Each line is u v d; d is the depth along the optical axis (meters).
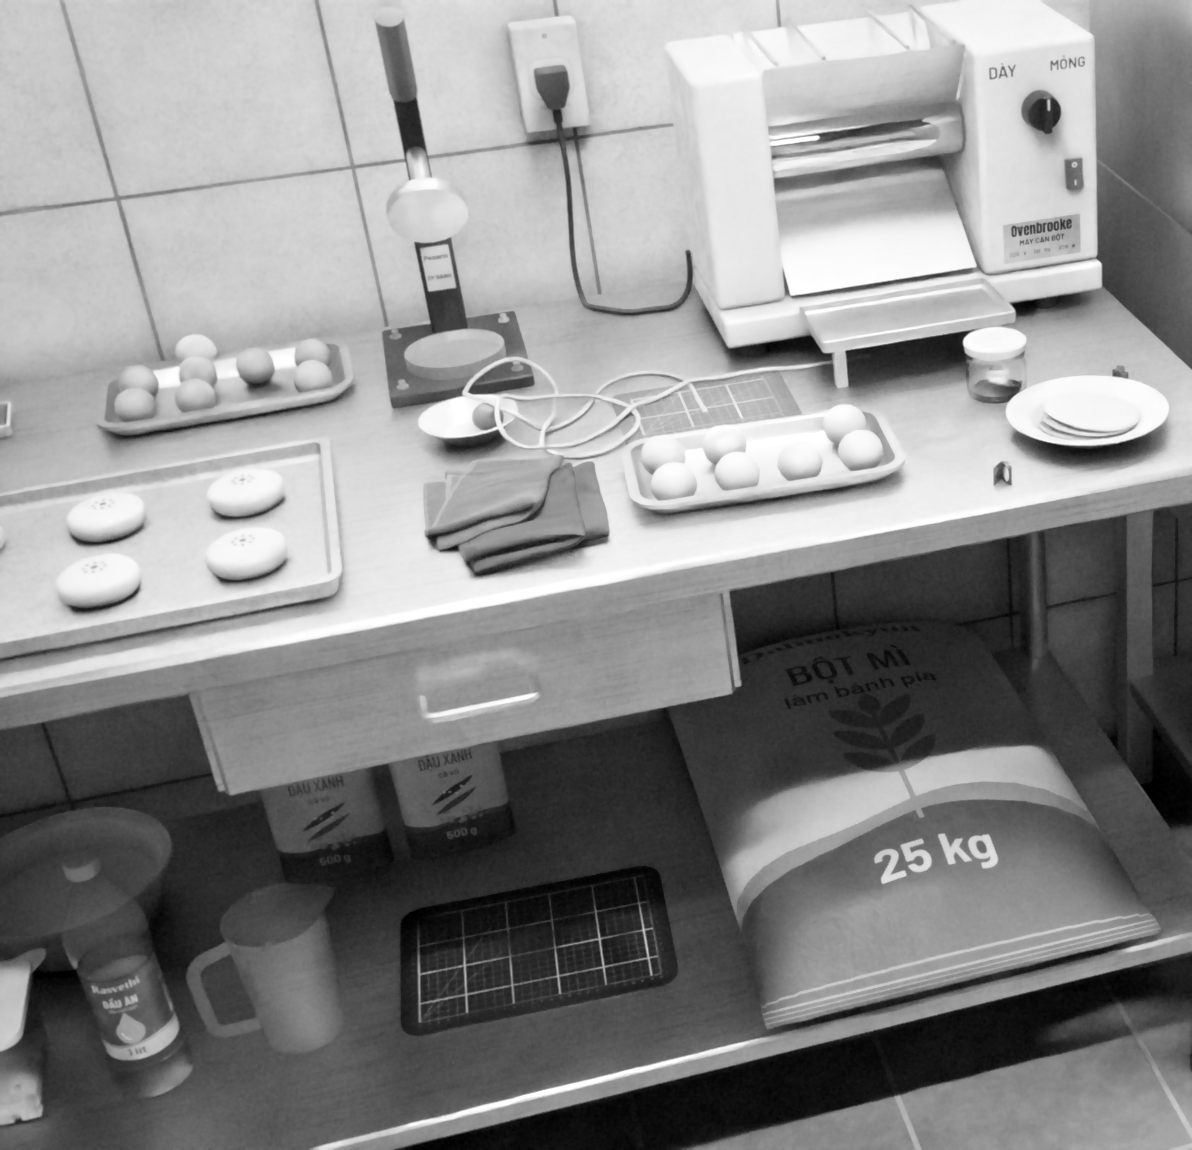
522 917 2.216
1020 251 2.122
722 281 2.059
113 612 1.666
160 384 2.093
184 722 2.419
